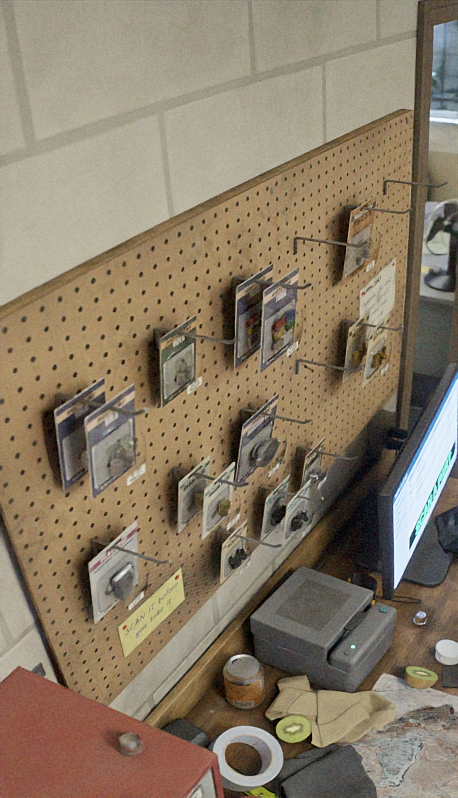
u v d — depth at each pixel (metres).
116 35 0.787
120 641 1.128
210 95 0.959
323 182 1.227
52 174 0.780
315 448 1.432
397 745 1.340
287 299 1.081
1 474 0.815
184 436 1.106
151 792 0.816
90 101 0.790
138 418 0.998
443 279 3.273
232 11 0.937
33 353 0.802
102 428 0.818
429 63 1.493
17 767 0.847
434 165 4.615
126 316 0.914
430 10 1.423
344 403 1.594
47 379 0.832
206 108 0.957
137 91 0.844
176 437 1.089
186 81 0.909
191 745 0.867
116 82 0.812
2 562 0.900
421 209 1.688
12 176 0.736
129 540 1.001
